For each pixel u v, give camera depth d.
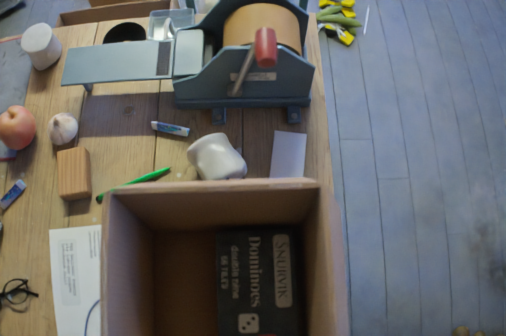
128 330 0.481
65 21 1.344
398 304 1.424
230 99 0.720
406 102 1.692
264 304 0.587
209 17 0.670
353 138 1.639
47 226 0.678
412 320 1.402
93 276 0.649
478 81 1.733
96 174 0.709
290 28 0.625
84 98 0.760
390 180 1.581
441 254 1.481
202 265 0.655
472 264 1.463
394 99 1.697
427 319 1.400
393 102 1.692
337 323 0.413
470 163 1.601
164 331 0.619
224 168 0.636
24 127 0.677
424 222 1.524
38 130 0.739
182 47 0.681
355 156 1.614
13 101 0.759
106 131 0.736
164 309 0.631
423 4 1.878
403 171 1.592
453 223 1.520
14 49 0.803
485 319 1.384
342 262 0.517
